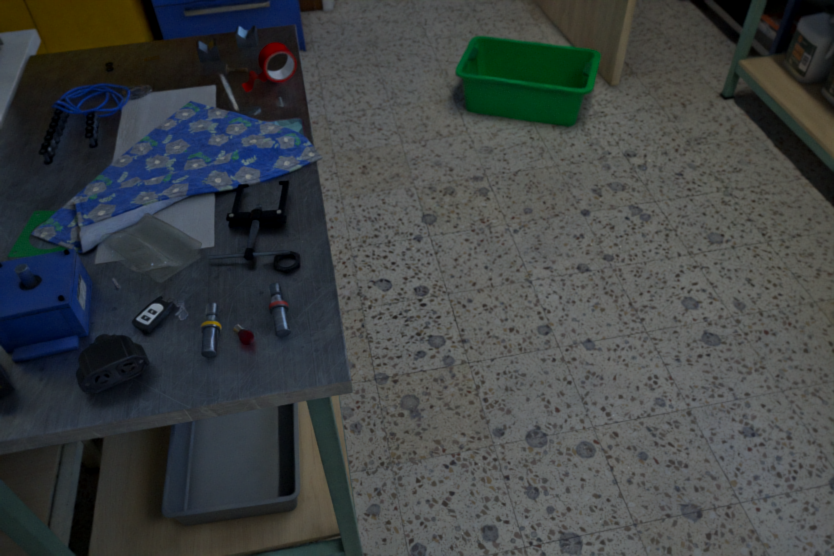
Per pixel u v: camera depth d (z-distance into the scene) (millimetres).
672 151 2919
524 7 3853
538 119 3081
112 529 1650
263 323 1164
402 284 2440
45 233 1329
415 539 1814
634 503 1864
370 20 3800
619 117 3100
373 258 2533
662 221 2624
